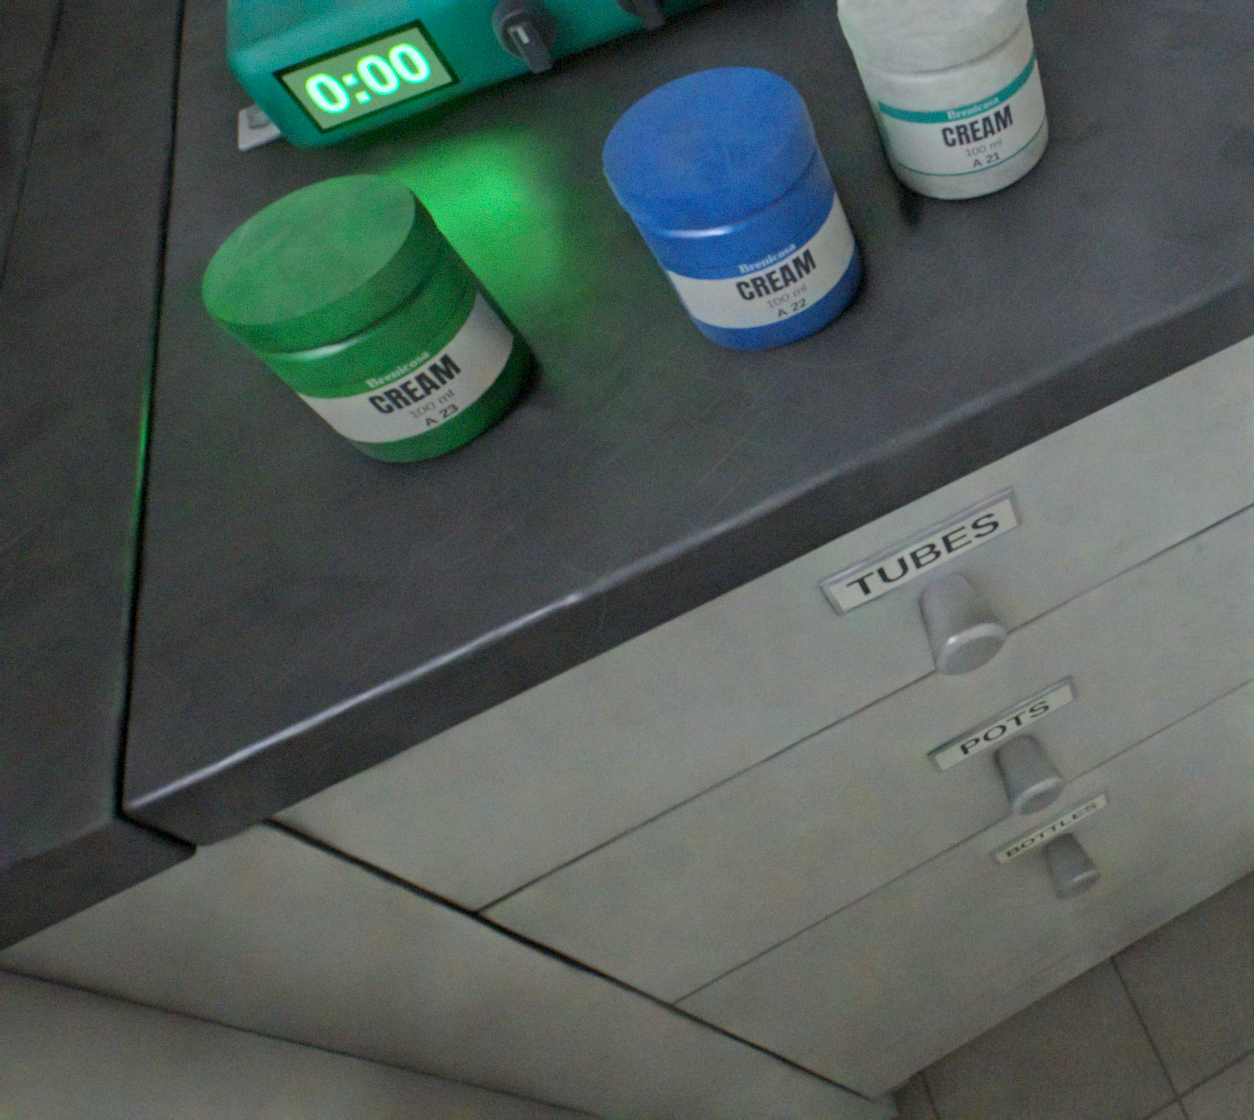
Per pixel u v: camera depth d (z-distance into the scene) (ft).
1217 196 1.333
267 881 1.270
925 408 1.187
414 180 1.557
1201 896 3.237
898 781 1.836
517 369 1.262
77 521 1.239
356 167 1.594
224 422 1.307
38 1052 1.160
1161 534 1.685
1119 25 1.575
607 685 1.315
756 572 1.195
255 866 1.243
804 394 1.221
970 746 1.853
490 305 1.234
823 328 1.279
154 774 1.032
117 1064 1.241
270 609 1.131
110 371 1.388
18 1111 1.112
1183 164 1.376
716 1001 2.105
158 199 1.606
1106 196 1.357
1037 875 2.460
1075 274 1.282
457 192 1.527
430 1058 1.734
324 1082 1.534
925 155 1.330
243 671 1.089
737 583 1.193
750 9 1.723
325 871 1.306
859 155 1.467
